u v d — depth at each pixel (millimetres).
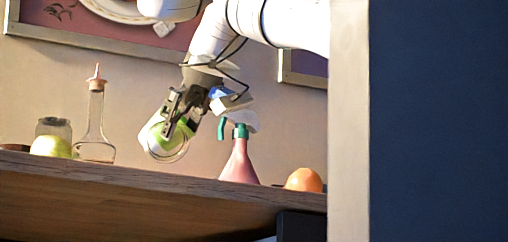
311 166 2812
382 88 584
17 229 2270
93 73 2607
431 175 583
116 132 2605
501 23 613
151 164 2629
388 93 585
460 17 606
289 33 1765
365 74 586
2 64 2516
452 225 581
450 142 590
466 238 582
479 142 595
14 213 2127
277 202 2023
